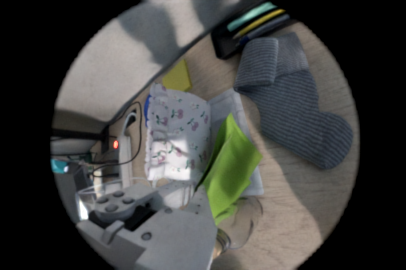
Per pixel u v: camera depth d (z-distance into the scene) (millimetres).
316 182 140
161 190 107
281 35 171
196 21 251
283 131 156
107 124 559
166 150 172
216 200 195
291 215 152
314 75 147
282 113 162
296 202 151
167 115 174
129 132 428
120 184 365
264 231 169
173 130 176
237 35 205
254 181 183
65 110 420
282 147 166
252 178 185
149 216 76
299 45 150
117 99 450
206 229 64
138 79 383
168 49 307
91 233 52
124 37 249
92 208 396
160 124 160
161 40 280
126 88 408
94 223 59
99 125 600
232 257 191
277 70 167
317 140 132
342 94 127
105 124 604
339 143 124
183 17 238
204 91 250
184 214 72
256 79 166
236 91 204
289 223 152
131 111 432
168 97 177
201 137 206
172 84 296
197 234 59
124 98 454
